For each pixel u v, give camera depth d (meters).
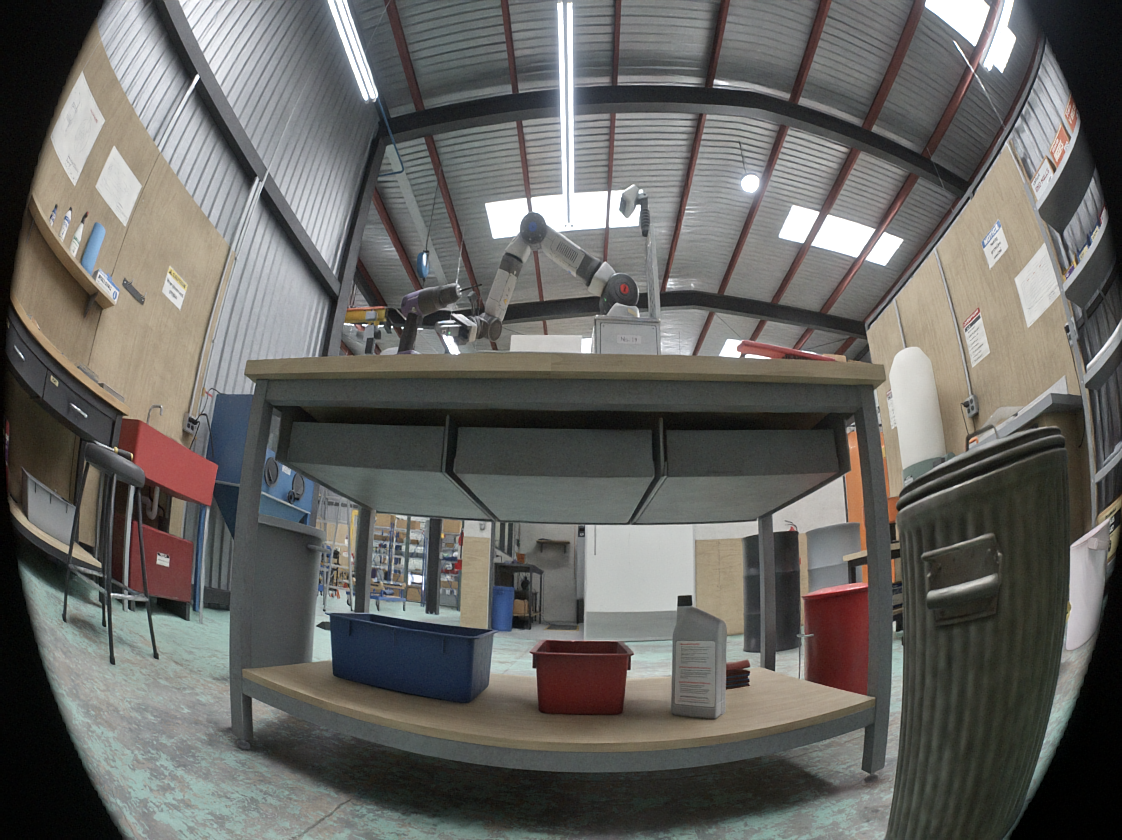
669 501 1.377
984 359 2.066
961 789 0.307
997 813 0.213
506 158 7.325
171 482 1.944
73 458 1.352
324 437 1.171
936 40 3.945
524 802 0.961
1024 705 0.263
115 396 1.445
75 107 0.835
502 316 1.613
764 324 11.473
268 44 3.139
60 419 1.082
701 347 13.472
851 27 4.576
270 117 3.479
